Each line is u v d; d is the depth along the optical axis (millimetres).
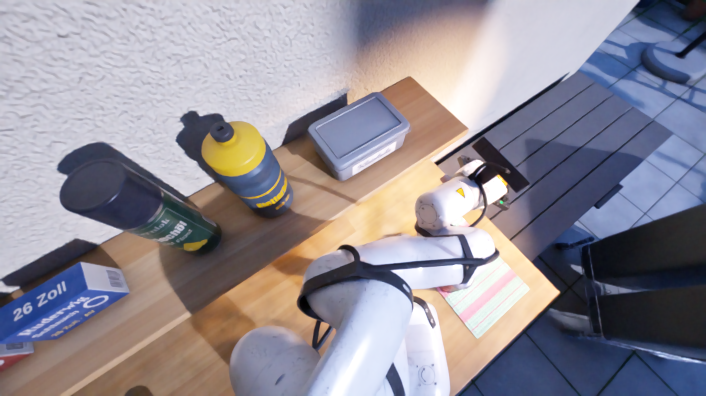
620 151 1187
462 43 587
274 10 302
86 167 245
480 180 531
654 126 1245
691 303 930
